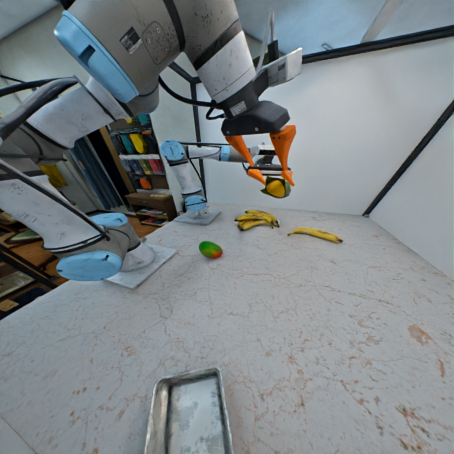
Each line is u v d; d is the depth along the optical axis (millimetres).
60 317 318
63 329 295
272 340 272
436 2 1132
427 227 487
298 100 606
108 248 267
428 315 309
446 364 237
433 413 193
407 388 214
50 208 199
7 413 198
